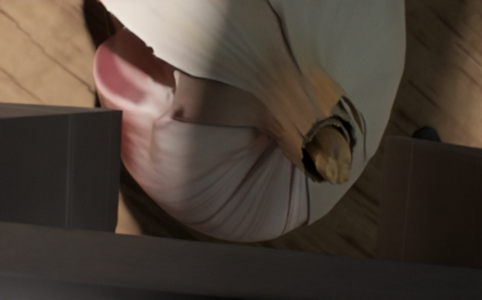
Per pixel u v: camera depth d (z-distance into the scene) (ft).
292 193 0.681
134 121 0.691
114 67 0.726
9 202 0.319
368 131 0.691
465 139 0.917
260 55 0.641
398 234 0.432
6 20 0.776
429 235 0.391
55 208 0.368
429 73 0.888
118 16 0.660
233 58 0.642
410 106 0.892
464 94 0.903
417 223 0.407
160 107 0.681
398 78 0.707
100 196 0.430
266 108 0.639
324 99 0.610
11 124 0.315
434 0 0.869
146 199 0.850
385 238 0.451
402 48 0.711
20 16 0.778
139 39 0.737
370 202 0.909
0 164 0.308
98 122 0.418
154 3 0.646
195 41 0.641
